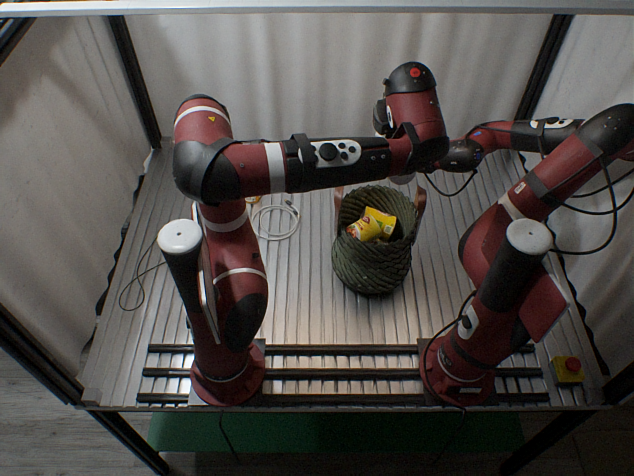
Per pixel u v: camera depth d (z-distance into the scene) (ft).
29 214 3.799
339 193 4.329
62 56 4.224
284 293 5.064
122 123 5.575
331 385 4.436
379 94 6.027
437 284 5.123
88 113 4.714
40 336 3.891
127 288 5.111
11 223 3.520
